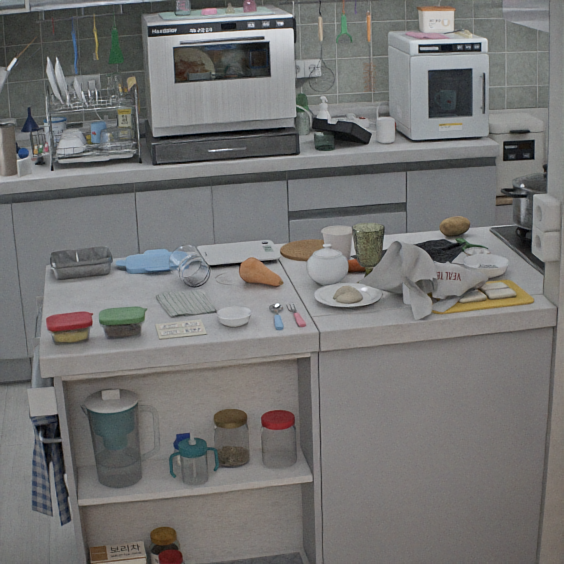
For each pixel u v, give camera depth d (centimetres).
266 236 441.9
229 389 283.6
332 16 488.0
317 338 261.5
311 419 271.3
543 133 478.9
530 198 310.3
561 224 264.0
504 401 278.6
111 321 257.3
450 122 448.3
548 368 277.9
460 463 282.1
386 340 264.9
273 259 308.8
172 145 424.2
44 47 469.6
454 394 275.3
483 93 443.0
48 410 257.9
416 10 493.7
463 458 281.8
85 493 269.6
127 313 261.7
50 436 283.7
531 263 300.4
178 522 293.4
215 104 422.8
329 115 468.0
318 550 282.9
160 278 300.8
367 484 279.0
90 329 266.9
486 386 276.2
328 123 443.4
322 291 282.0
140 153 430.3
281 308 275.2
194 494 271.8
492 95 513.0
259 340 259.1
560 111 257.4
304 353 264.4
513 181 319.2
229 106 424.0
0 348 436.7
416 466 280.0
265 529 298.8
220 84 420.7
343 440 273.7
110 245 431.6
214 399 283.8
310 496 283.1
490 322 268.4
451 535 288.9
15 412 422.5
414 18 494.7
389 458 277.7
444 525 287.5
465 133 450.9
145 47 434.5
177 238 435.6
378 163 438.5
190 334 261.2
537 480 288.4
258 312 274.2
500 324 269.1
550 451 283.8
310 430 274.2
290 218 442.3
